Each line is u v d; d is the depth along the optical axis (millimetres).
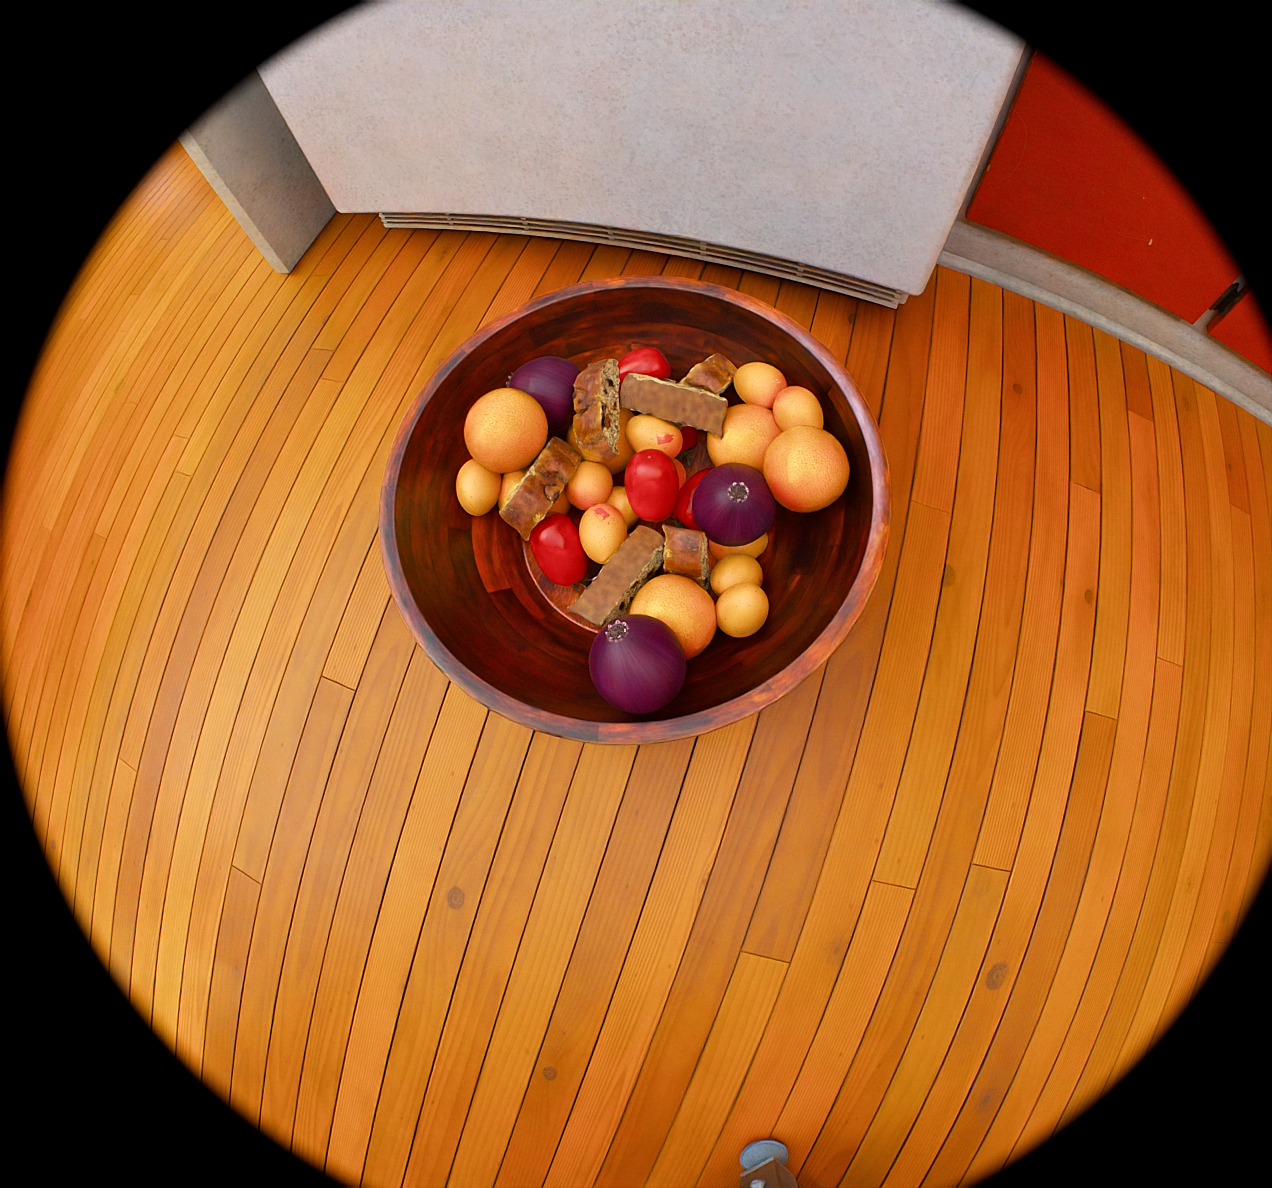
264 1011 499
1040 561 596
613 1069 483
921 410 649
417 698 590
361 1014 501
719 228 555
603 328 580
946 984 488
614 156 494
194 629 623
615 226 593
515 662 508
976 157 371
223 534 654
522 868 542
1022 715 554
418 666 598
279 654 609
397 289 739
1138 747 534
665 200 537
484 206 599
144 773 577
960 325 681
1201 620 565
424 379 692
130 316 803
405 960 518
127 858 547
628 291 549
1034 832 522
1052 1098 432
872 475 481
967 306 690
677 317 568
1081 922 490
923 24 274
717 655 525
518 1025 498
